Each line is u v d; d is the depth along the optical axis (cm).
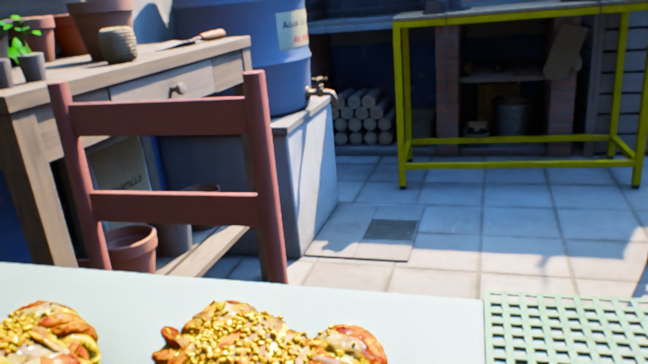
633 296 164.1
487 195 250.4
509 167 250.9
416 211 237.5
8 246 142.8
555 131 289.1
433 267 191.5
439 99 300.5
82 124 85.9
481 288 175.8
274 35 190.5
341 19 316.6
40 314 34.4
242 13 184.0
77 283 46.1
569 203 233.7
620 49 262.1
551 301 165.4
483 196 249.7
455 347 33.7
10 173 89.4
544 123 315.1
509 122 305.6
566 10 222.3
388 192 265.2
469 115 354.2
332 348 28.5
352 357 28.2
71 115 85.9
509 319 35.5
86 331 33.9
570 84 278.7
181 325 38.7
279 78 196.0
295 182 197.9
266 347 26.9
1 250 140.8
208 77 144.8
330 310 38.8
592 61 272.6
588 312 35.9
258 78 74.8
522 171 276.8
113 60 115.5
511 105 322.2
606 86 276.0
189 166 205.2
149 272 136.8
